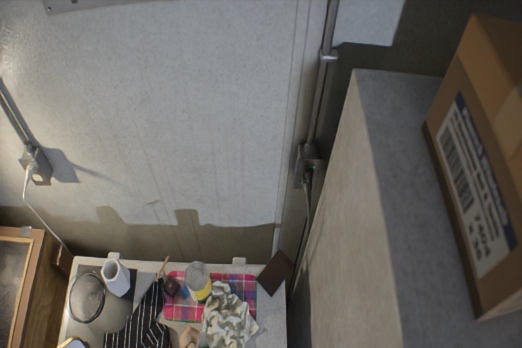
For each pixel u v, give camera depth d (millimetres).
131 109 780
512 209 320
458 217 433
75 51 647
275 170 959
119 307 979
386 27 616
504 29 362
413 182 488
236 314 972
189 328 916
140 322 957
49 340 1027
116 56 666
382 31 623
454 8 568
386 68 689
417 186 485
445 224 455
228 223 1180
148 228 1215
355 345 562
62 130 825
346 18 607
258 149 893
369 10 591
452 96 437
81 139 853
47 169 913
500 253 341
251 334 954
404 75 600
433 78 601
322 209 879
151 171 961
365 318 518
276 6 594
